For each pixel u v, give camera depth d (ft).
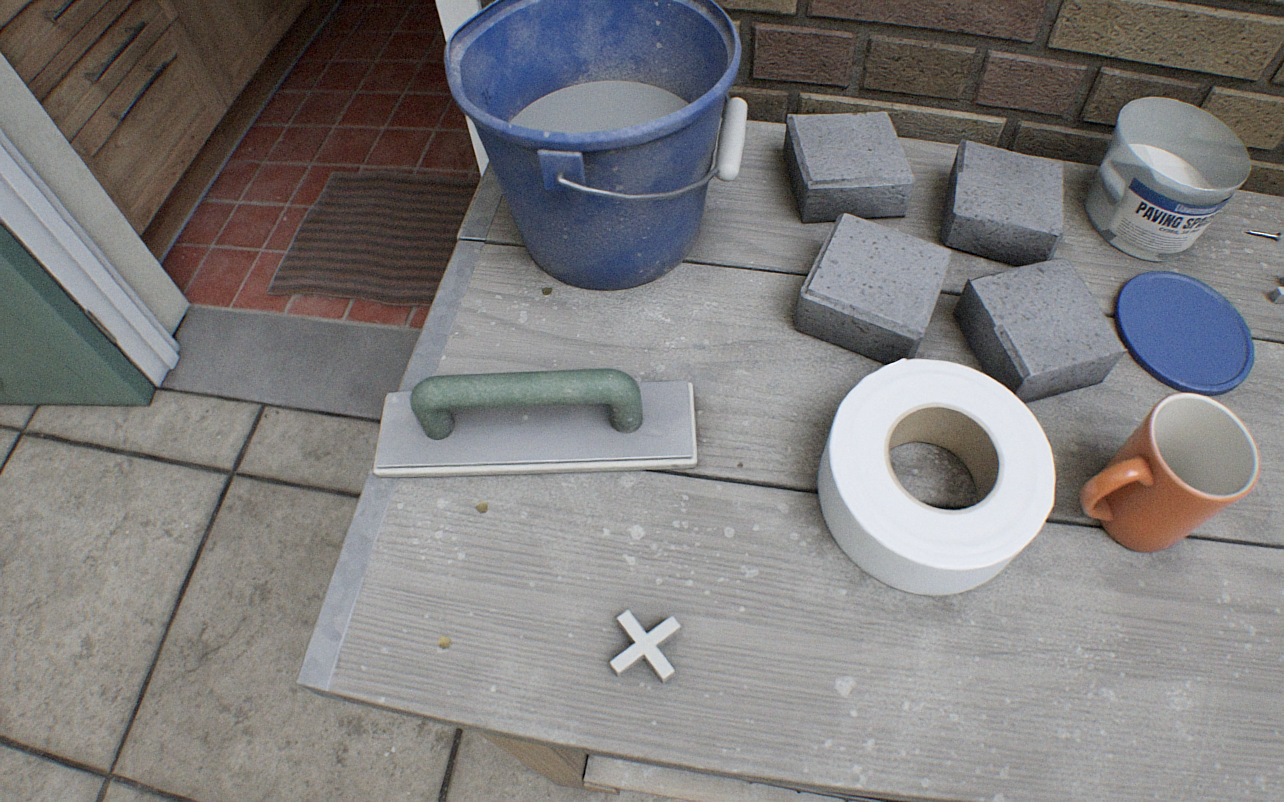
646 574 1.727
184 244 6.106
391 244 5.892
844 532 1.672
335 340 5.461
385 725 4.048
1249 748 1.427
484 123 1.655
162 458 5.029
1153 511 1.532
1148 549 1.645
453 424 1.878
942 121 2.449
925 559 1.528
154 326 5.184
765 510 1.793
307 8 7.411
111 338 4.764
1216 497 1.406
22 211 3.949
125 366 4.944
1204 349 1.937
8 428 5.231
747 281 2.152
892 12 2.166
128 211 5.302
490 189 2.395
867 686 1.569
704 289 2.143
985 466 1.716
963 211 2.060
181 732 4.042
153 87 5.358
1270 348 1.955
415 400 1.749
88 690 4.173
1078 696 1.520
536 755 2.610
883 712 1.538
